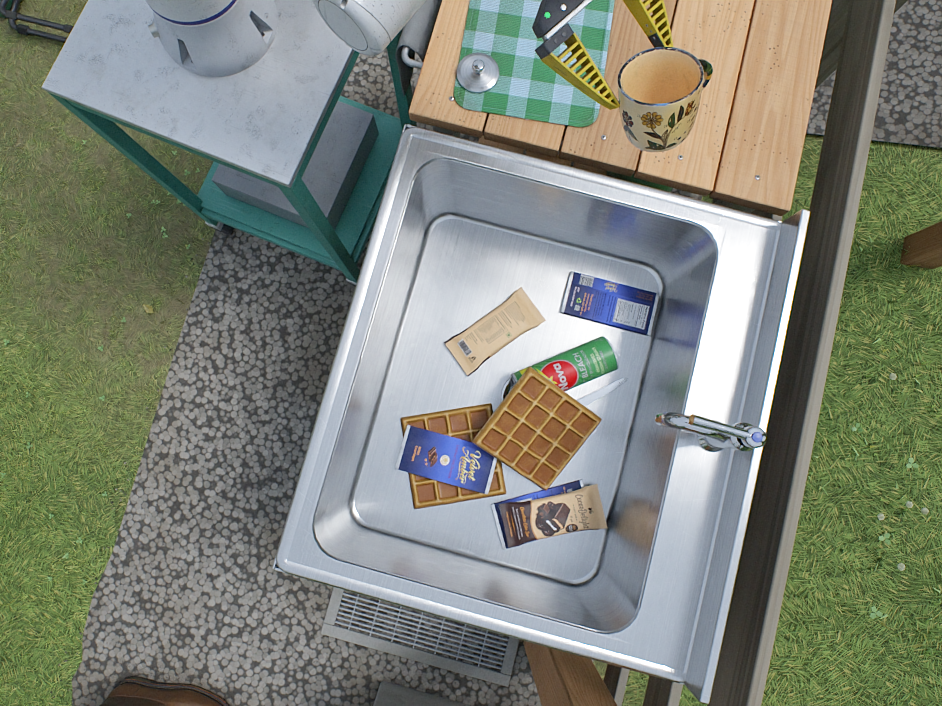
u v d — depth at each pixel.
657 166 1.008
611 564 1.077
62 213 1.885
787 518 0.975
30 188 1.895
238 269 1.862
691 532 0.930
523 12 1.039
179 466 1.786
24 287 1.854
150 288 1.855
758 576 1.006
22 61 1.950
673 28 1.040
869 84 1.071
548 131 1.015
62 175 1.900
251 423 1.802
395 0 0.702
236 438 1.797
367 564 0.934
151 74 1.075
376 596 0.916
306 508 0.933
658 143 0.725
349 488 1.123
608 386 1.174
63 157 1.908
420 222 1.138
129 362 1.826
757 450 0.887
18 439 1.795
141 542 1.758
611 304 1.192
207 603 1.737
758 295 0.978
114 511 1.770
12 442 1.794
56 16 1.970
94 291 1.853
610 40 1.037
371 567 0.925
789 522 0.974
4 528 1.762
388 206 0.994
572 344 1.191
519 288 1.193
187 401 1.810
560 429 1.124
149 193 1.894
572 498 1.120
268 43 1.072
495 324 1.170
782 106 1.022
